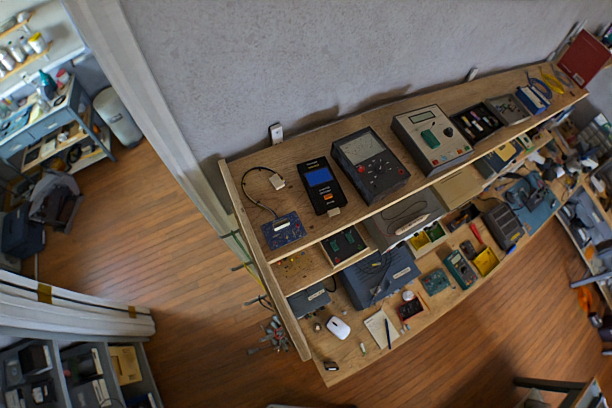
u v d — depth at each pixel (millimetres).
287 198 544
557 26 735
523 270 1999
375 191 509
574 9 673
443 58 637
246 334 1734
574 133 1667
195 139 494
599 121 1542
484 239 1303
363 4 404
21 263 1774
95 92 2062
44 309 772
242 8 326
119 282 1824
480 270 1201
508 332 1751
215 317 1773
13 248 1607
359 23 438
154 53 316
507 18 587
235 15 331
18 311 638
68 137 1902
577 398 892
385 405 1530
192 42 333
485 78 793
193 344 1670
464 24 548
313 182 540
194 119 453
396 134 628
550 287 1918
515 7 555
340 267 821
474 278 1157
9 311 595
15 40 1238
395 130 626
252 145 596
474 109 697
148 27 281
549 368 1578
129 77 313
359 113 687
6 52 1190
